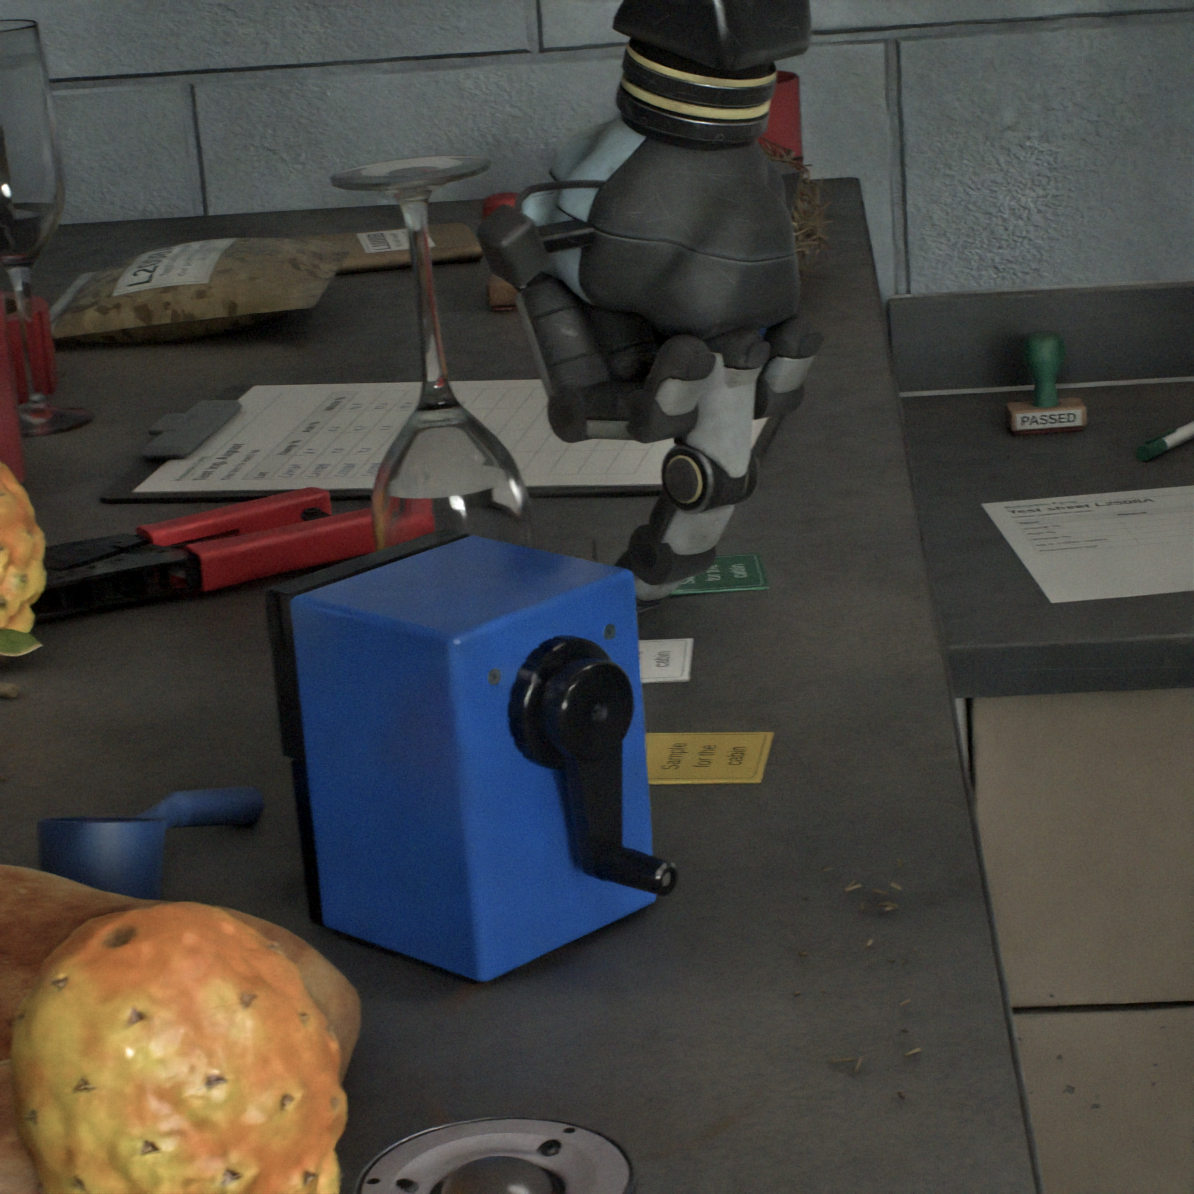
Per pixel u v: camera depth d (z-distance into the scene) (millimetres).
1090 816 1800
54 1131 754
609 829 977
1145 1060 1846
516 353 1797
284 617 997
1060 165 2243
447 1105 905
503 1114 898
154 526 1426
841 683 1226
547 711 956
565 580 986
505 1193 780
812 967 978
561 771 983
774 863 1059
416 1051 941
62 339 1879
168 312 1866
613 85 2241
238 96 2257
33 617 1321
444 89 2248
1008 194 2252
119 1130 746
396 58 2243
